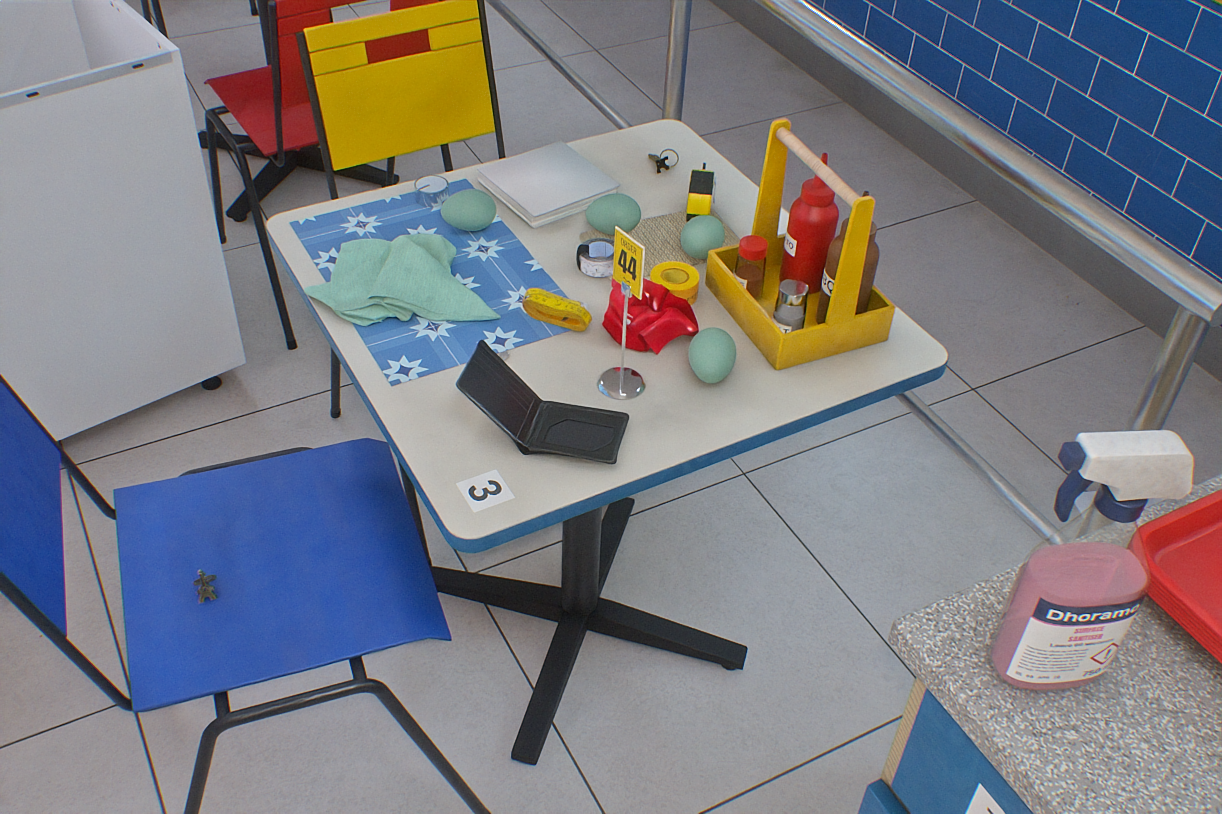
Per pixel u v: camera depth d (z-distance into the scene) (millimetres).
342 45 2084
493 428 1428
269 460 1787
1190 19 2512
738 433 1438
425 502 1359
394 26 2114
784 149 1556
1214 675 987
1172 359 1372
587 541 1955
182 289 2329
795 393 1495
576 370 1512
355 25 2080
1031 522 1680
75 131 2023
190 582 1610
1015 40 2954
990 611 1029
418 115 2199
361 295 1589
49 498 1509
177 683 1491
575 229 1745
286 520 1700
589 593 2049
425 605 1604
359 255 1665
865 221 1418
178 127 2138
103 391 2341
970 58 3108
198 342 2421
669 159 1900
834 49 1749
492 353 1434
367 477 1766
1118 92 2728
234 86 2626
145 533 1669
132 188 2146
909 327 1604
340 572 1633
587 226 1752
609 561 2195
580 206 1779
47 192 2050
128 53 2247
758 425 1450
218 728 1481
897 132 3455
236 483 1749
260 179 3100
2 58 2378
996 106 3075
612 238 1727
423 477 1364
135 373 2365
